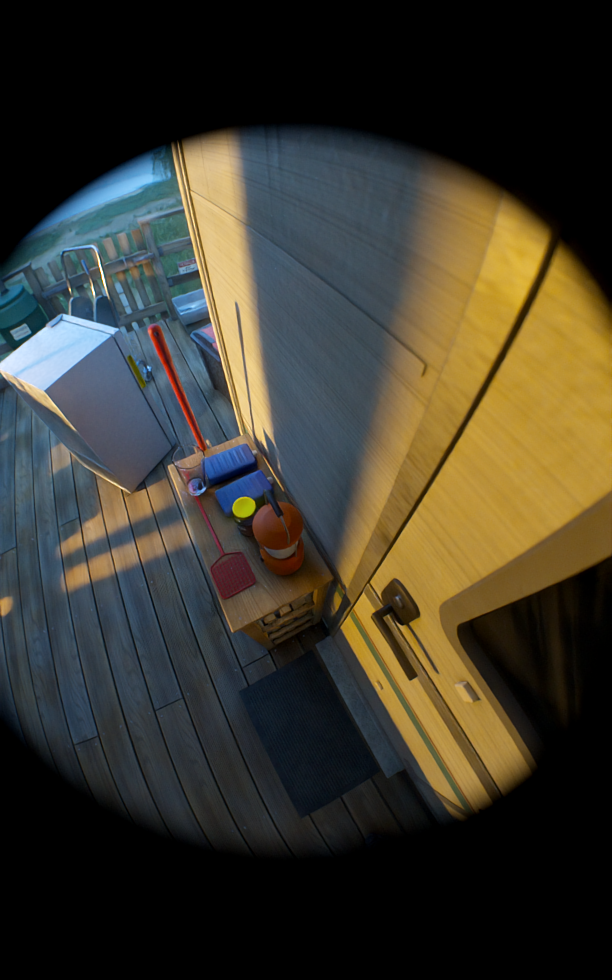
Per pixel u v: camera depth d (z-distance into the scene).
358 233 0.253
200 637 1.517
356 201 0.235
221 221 0.521
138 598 1.622
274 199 0.340
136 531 1.820
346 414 0.425
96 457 1.643
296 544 0.750
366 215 0.234
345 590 0.861
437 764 0.719
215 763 1.243
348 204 0.245
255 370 0.747
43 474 2.064
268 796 1.173
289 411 0.644
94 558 1.743
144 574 1.700
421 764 0.893
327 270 0.319
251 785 1.197
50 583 1.671
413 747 0.895
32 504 1.943
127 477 1.852
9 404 2.475
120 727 1.314
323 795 1.164
